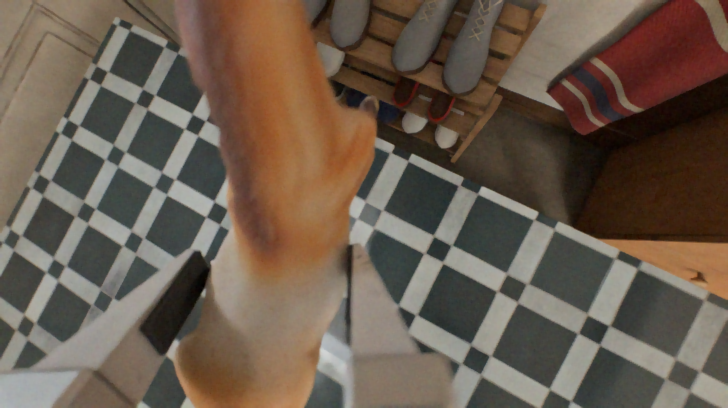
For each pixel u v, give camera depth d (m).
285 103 0.055
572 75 0.810
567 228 0.395
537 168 1.122
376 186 0.436
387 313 0.074
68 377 0.059
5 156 0.562
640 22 0.592
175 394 0.453
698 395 0.359
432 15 0.634
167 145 0.491
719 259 0.640
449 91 0.677
